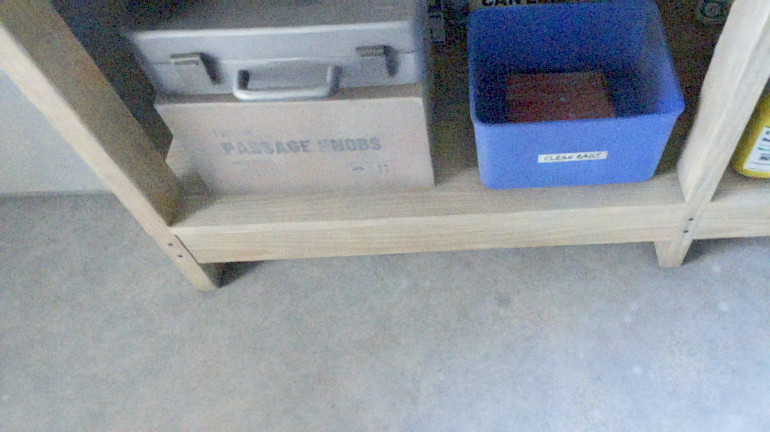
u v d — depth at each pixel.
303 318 1.148
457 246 1.095
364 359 1.099
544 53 1.125
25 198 1.321
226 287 1.190
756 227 1.080
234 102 0.890
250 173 1.009
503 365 1.084
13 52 0.745
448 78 1.199
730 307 1.133
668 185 1.038
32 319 1.169
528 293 1.161
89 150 0.874
